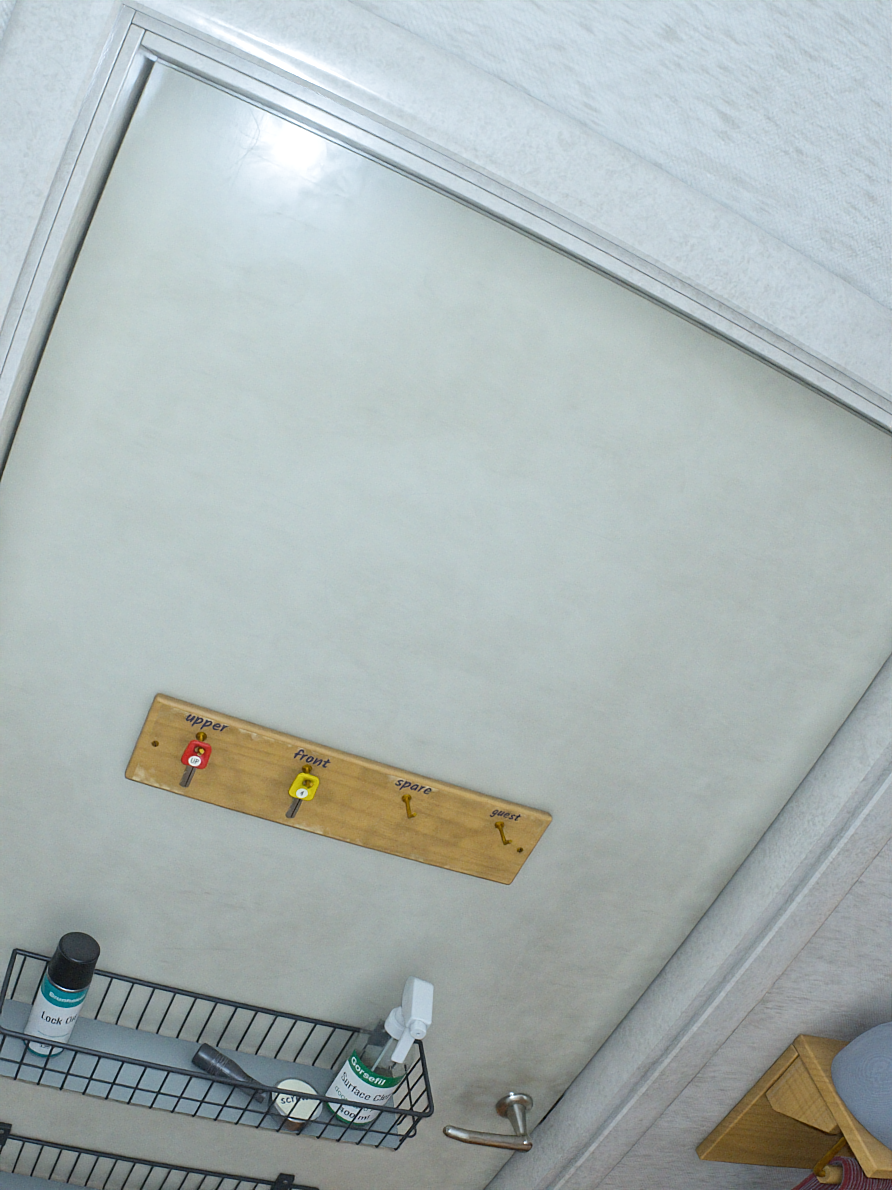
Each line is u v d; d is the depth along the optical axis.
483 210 0.711
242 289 0.690
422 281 0.709
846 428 0.821
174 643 0.802
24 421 0.702
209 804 0.877
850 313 0.693
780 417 0.806
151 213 0.655
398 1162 1.166
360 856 0.932
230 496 0.756
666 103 0.621
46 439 0.711
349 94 0.577
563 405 0.770
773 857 0.991
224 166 0.650
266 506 0.765
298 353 0.717
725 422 0.800
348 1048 1.052
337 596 0.809
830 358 0.708
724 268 0.663
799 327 0.693
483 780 0.917
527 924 1.010
